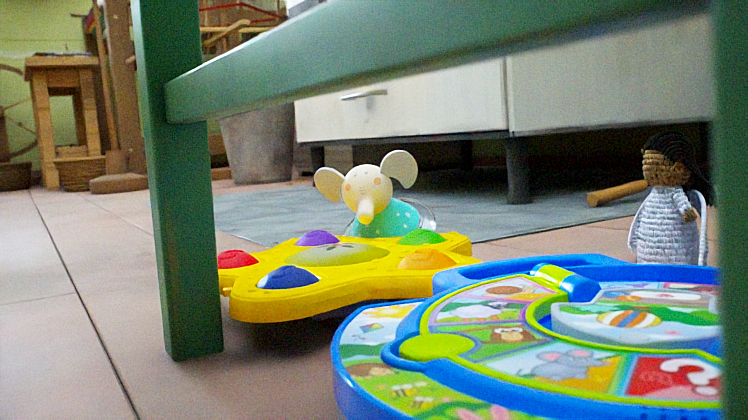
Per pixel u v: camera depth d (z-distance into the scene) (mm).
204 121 402
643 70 1168
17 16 3348
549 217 917
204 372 397
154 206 408
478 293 349
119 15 2672
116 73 2682
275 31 221
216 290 423
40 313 578
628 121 1159
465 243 554
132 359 431
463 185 1521
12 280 748
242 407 340
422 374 248
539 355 250
